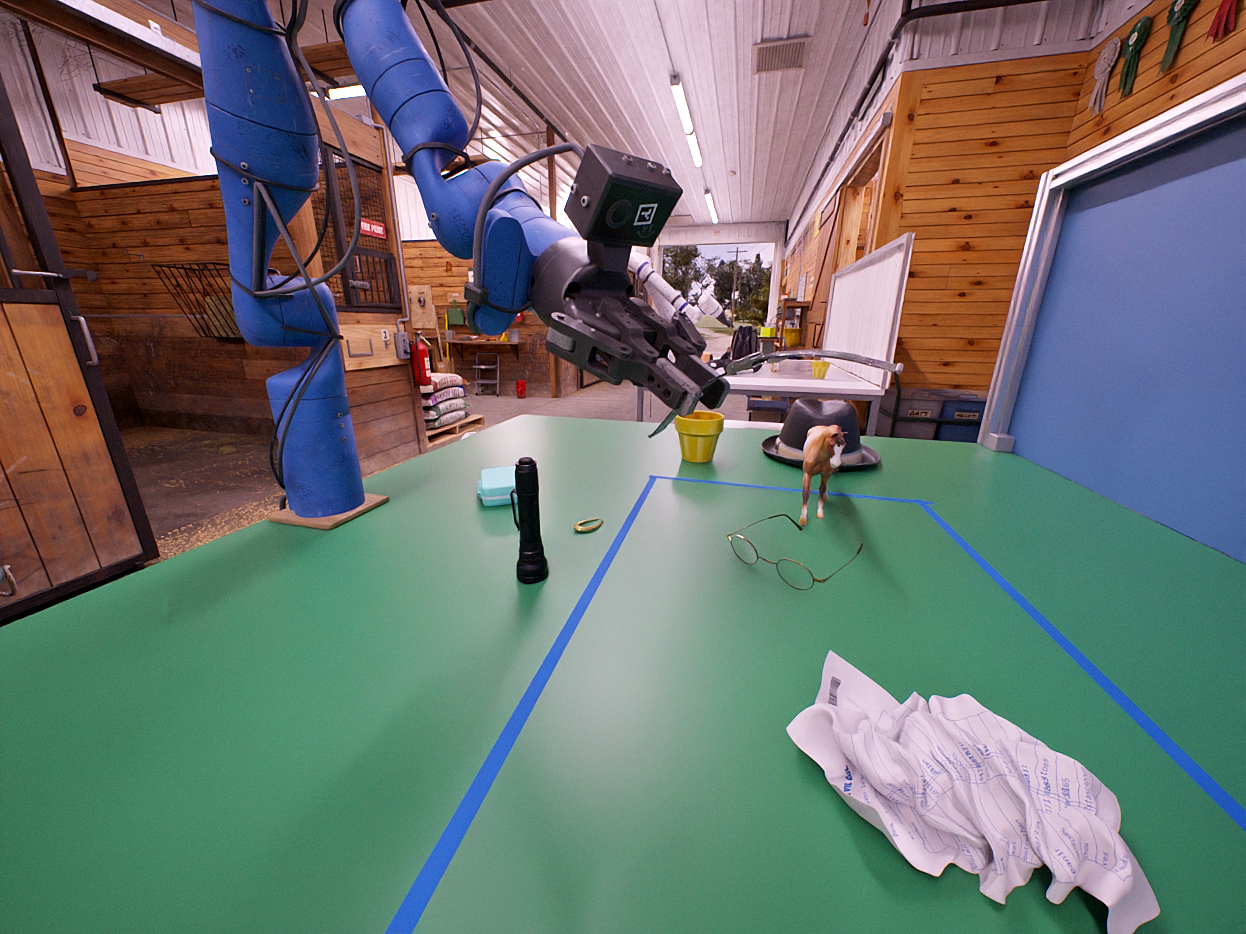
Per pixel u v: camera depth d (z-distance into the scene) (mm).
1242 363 573
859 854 246
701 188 8547
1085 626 434
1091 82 2679
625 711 335
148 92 4096
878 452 1022
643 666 379
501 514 676
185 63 2081
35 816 261
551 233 346
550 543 588
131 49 1936
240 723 322
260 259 512
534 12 3730
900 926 216
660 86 4878
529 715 331
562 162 7219
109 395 4590
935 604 467
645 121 5694
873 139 3360
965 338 3284
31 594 1740
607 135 6166
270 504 2832
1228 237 602
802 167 7356
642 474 860
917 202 3124
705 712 335
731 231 11617
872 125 3626
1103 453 777
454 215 415
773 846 249
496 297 338
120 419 4686
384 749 304
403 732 316
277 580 499
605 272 328
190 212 3950
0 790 275
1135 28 2345
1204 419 614
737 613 449
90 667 373
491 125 5865
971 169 3001
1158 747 310
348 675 367
